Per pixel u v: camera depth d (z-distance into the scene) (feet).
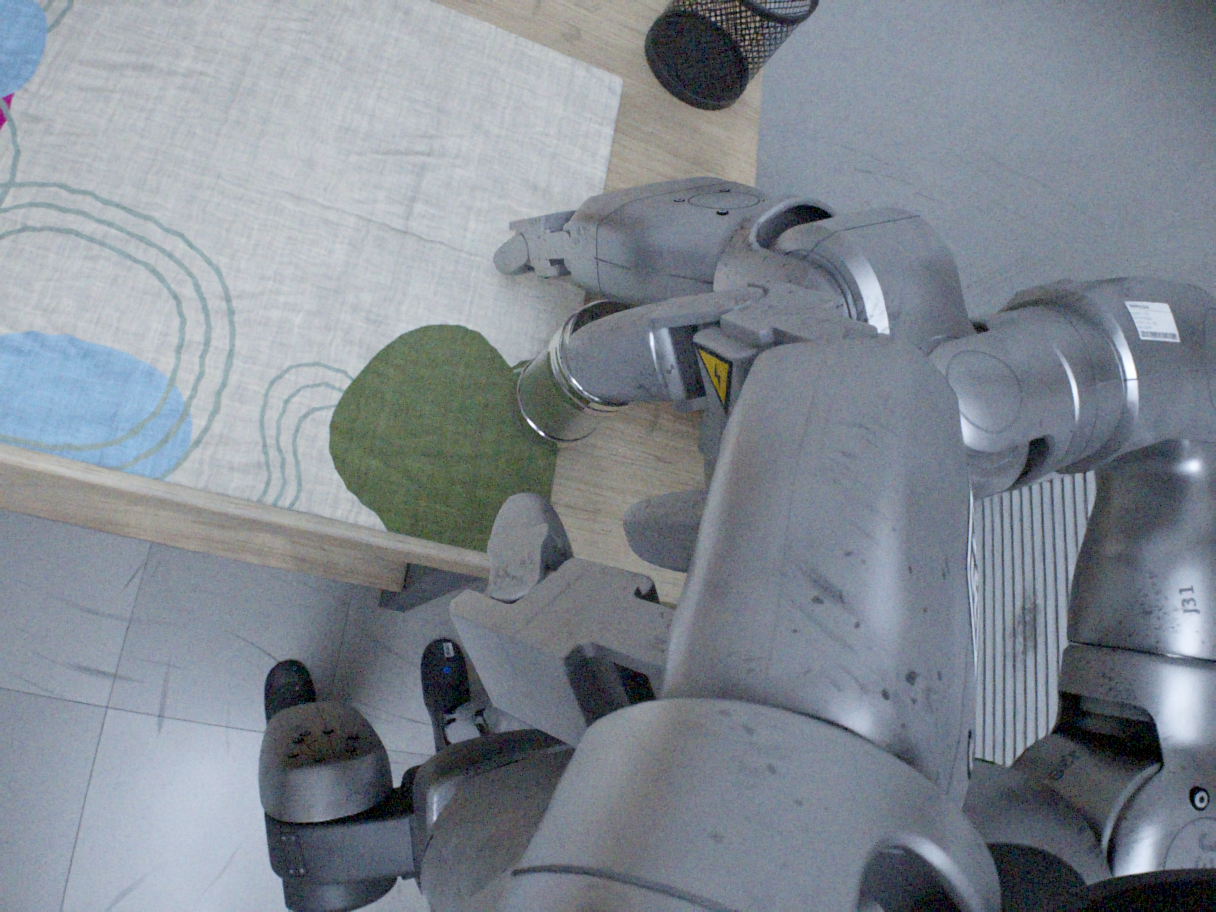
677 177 1.744
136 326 1.199
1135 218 3.298
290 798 1.699
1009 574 3.908
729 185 1.049
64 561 3.505
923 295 0.764
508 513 0.620
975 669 0.454
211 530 3.098
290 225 1.345
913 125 3.008
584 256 1.023
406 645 4.074
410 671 4.049
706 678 0.334
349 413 1.311
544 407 1.308
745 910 0.224
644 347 0.646
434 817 1.617
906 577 0.336
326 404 1.297
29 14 1.234
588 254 1.015
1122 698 0.900
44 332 1.139
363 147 1.440
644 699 0.495
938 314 0.776
